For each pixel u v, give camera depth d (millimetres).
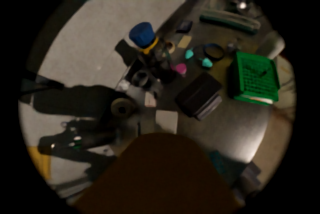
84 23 147
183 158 75
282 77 312
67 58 161
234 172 165
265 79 152
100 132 270
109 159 584
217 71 263
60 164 229
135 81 357
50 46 110
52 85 150
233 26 265
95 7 140
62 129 218
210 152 212
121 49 285
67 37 134
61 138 220
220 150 204
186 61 318
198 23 346
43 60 109
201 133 238
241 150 177
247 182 359
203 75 184
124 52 302
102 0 139
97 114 334
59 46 129
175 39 368
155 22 327
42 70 116
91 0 119
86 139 209
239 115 206
